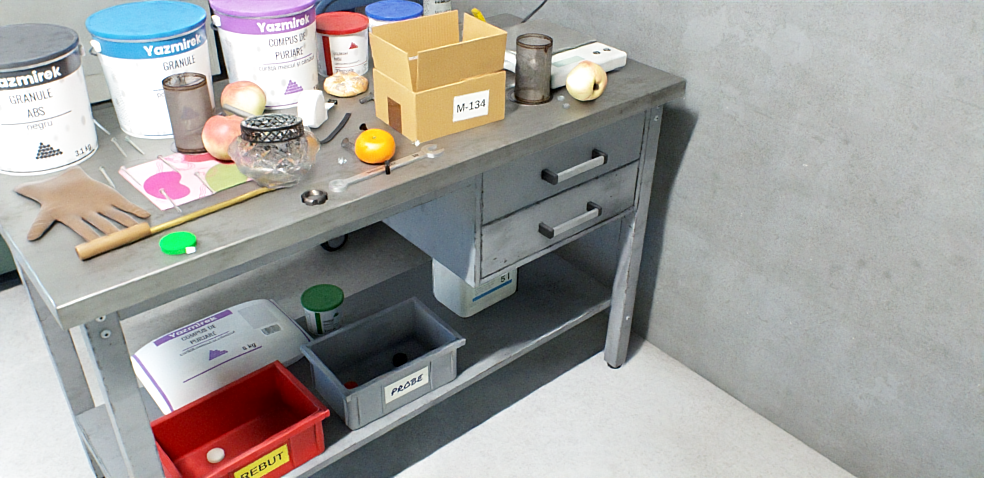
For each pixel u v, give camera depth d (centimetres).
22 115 127.2
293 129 126.3
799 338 189.7
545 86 162.9
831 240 174.1
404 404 177.2
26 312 235.7
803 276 182.8
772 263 188.2
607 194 181.4
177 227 121.0
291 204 127.6
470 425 202.4
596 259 235.9
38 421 199.8
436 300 209.9
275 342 182.5
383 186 133.3
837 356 183.3
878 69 153.6
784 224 181.9
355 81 164.1
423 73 140.2
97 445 165.6
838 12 155.7
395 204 135.6
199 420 162.0
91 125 138.8
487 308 207.6
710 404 210.9
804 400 194.9
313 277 254.0
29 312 235.7
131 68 137.7
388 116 152.3
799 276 183.6
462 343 178.8
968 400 162.8
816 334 185.6
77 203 124.0
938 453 172.1
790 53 166.3
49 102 128.6
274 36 149.7
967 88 142.7
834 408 188.9
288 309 240.0
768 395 203.2
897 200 159.7
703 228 200.6
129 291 109.9
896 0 146.7
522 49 164.3
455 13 157.3
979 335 156.4
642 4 191.0
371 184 133.7
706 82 184.7
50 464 188.6
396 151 144.2
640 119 177.3
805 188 174.6
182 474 159.2
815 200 173.7
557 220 173.1
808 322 186.1
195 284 119.9
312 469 162.4
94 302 107.2
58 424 199.2
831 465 194.5
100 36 135.1
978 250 151.0
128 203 124.3
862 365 179.0
